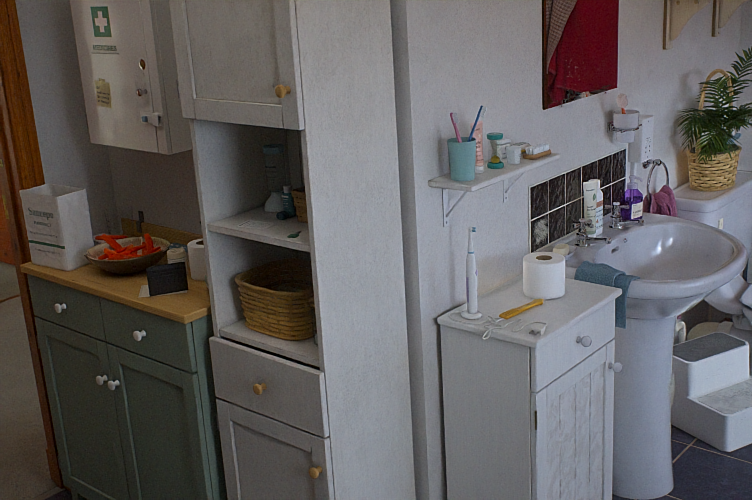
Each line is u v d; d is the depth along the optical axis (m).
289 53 2.013
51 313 2.917
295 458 2.382
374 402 2.400
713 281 2.651
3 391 4.087
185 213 2.984
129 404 2.773
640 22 3.141
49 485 3.321
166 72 2.626
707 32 3.572
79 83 3.053
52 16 2.947
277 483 2.459
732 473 3.149
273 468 2.454
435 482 2.613
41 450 3.566
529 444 2.390
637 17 3.119
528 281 2.550
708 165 3.433
